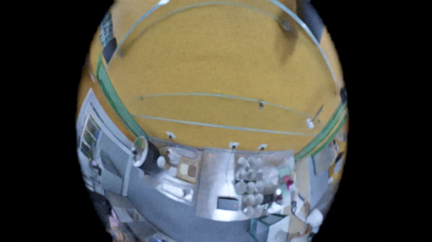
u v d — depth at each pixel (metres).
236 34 0.201
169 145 0.992
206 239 0.857
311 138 0.504
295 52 0.151
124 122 1.014
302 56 0.139
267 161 0.782
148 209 1.034
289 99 0.313
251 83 0.324
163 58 0.281
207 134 0.695
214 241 0.828
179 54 0.273
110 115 0.835
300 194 0.265
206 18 0.174
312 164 1.115
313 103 0.241
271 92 0.325
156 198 1.229
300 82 0.221
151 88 0.408
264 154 0.828
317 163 0.874
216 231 0.959
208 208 0.603
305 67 0.159
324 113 0.209
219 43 0.235
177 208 1.189
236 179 0.730
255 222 0.821
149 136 1.012
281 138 0.590
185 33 0.213
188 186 0.761
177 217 1.084
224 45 0.238
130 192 1.104
